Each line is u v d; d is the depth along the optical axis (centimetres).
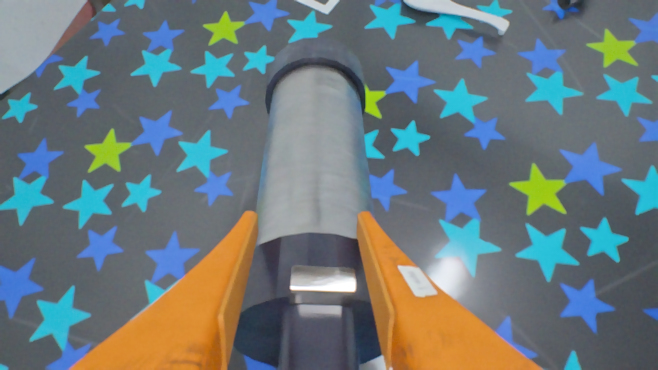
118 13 56.9
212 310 9.3
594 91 46.8
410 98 48.1
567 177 42.9
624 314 37.3
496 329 37.6
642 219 40.6
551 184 42.7
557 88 47.3
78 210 45.3
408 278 10.7
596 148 44.0
